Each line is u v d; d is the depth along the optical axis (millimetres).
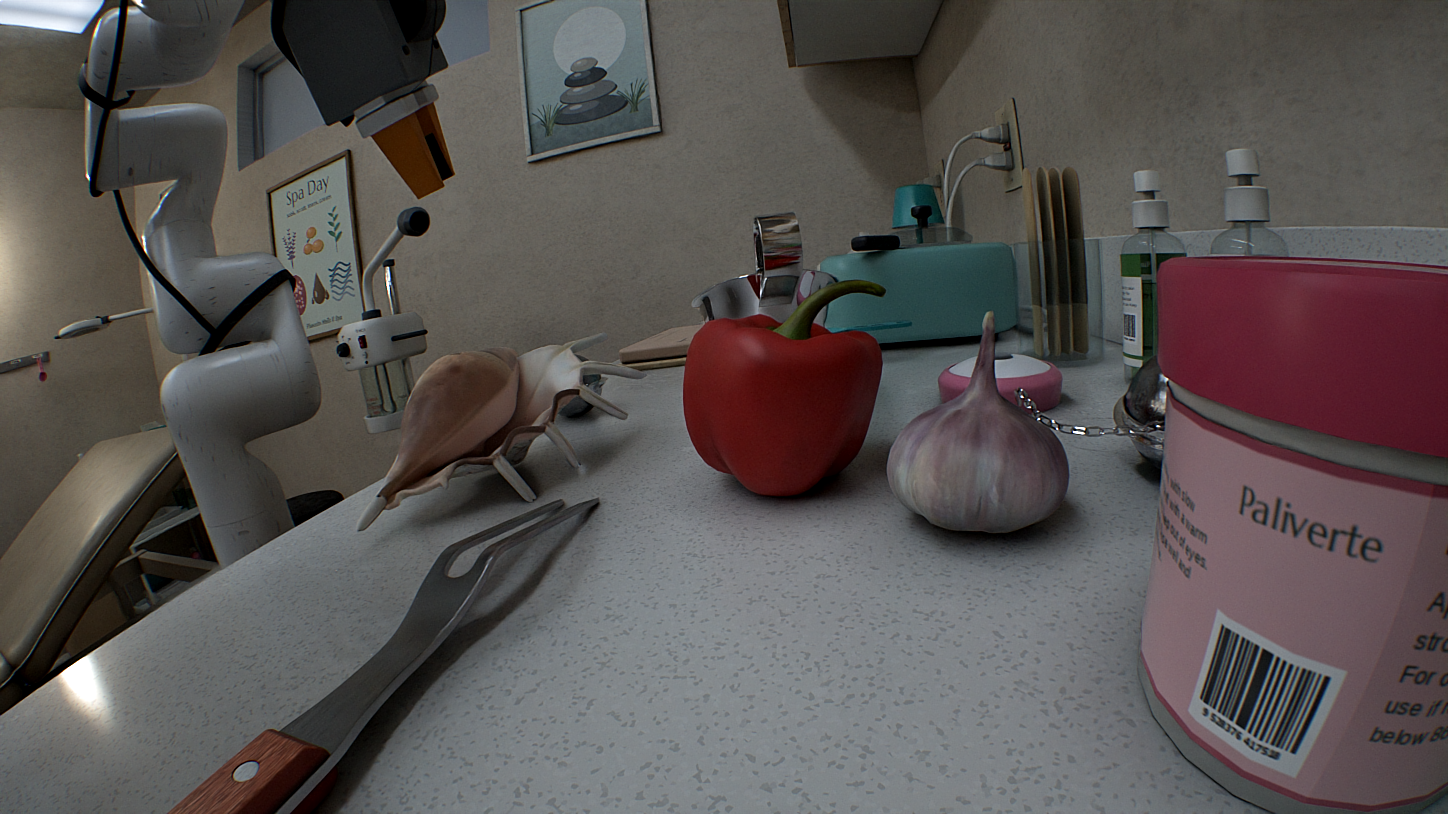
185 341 379
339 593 173
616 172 1338
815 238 1328
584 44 1252
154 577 1480
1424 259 127
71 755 65
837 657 125
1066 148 525
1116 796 70
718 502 230
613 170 1338
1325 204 197
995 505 152
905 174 1263
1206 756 67
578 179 1352
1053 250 388
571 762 99
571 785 92
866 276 535
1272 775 54
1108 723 87
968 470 153
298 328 462
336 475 1689
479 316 1476
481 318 1477
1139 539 148
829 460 213
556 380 315
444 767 95
